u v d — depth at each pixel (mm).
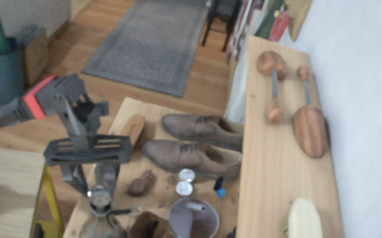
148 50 2710
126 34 2831
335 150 547
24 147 1729
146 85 2367
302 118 574
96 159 496
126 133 950
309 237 376
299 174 504
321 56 724
